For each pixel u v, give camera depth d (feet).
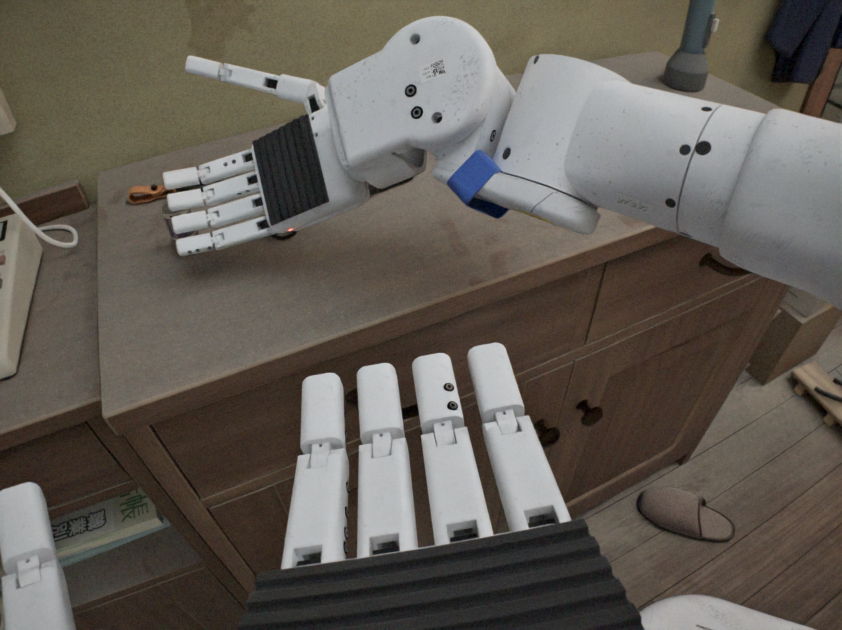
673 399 2.925
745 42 3.323
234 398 1.447
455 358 1.763
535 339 1.898
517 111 1.075
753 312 2.666
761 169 0.772
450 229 1.717
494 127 1.145
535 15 2.597
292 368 1.405
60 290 1.790
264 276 1.583
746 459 3.934
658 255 1.906
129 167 2.146
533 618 0.289
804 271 0.779
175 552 2.293
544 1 2.565
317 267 1.603
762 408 4.265
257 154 1.399
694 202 0.877
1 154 1.956
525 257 1.601
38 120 1.948
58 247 1.983
